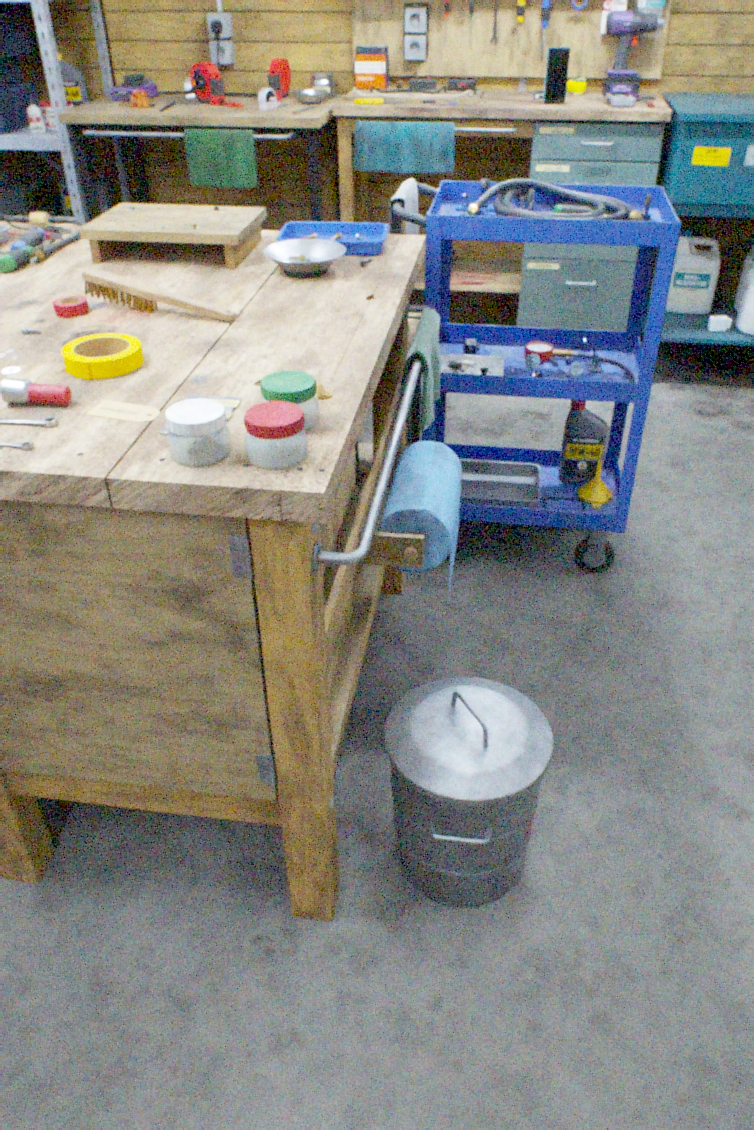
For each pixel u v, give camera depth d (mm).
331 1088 1252
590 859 1563
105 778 1330
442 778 1315
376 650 2029
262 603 1087
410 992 1366
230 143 2878
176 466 998
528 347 2165
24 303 1456
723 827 1618
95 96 3471
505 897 1501
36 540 1081
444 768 1324
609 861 1559
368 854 1574
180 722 1234
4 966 1404
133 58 3331
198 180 2955
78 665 1198
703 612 2139
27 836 1473
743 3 2964
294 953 1420
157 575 1085
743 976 1384
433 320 1705
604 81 3060
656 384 3248
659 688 1921
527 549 2365
